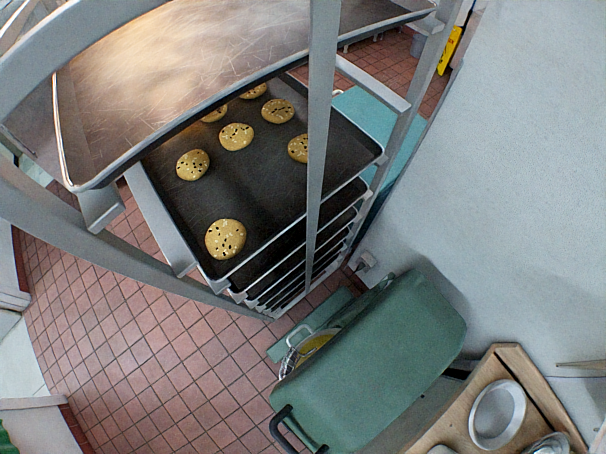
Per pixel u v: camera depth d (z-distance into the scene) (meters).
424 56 0.344
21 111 0.917
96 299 1.632
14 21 0.128
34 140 1.104
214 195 0.546
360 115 1.156
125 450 1.216
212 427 1.343
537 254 0.440
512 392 0.629
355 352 0.564
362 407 0.517
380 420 0.503
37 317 1.538
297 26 0.254
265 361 1.516
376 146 0.574
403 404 0.513
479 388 0.667
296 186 0.553
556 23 0.185
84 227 0.161
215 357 1.518
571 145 0.273
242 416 1.378
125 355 1.491
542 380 0.565
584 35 0.159
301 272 0.967
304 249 0.846
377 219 0.963
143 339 1.542
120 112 0.206
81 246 0.163
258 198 0.542
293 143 0.581
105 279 1.694
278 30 0.251
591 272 0.327
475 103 0.387
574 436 0.461
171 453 1.250
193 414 1.371
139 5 0.085
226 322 1.606
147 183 0.370
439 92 2.448
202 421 1.354
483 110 0.382
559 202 0.342
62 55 0.075
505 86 0.319
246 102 0.654
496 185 0.451
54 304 1.594
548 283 0.444
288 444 0.491
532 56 0.250
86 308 1.601
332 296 1.454
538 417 0.593
